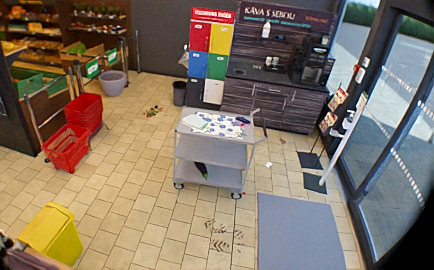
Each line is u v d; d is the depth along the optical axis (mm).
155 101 4236
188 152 2359
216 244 2049
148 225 2170
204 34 3244
